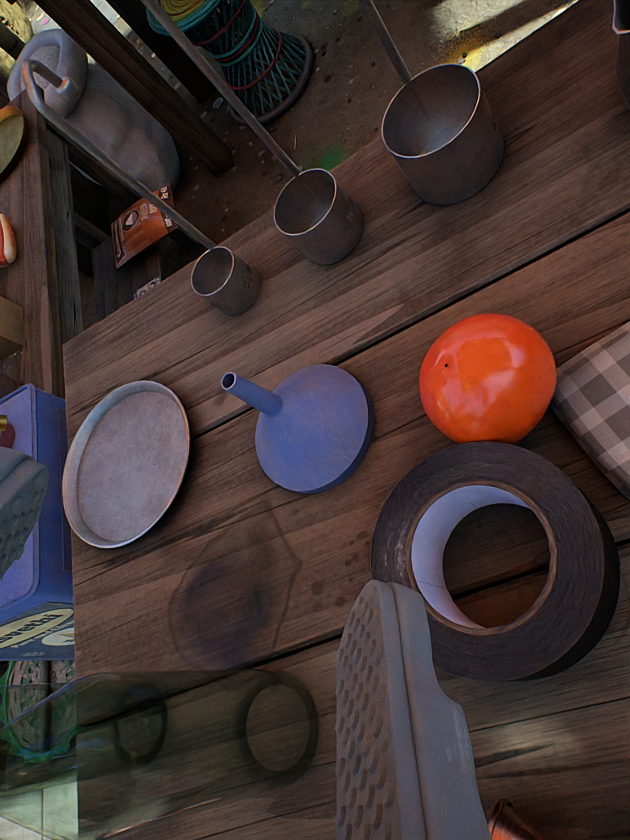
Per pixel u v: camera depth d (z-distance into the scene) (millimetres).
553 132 474
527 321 439
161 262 1686
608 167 444
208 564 514
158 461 572
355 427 463
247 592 487
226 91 451
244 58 1812
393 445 462
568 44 490
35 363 1176
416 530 382
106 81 1816
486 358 362
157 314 638
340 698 124
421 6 1751
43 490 127
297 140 1845
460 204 495
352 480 470
